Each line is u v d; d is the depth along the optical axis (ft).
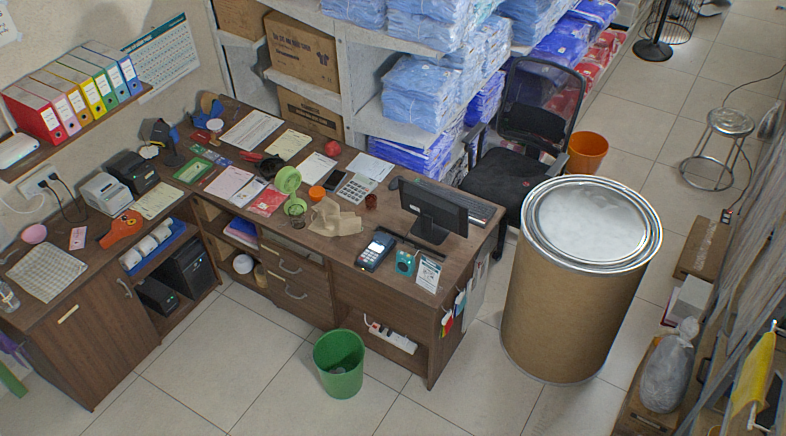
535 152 11.955
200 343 10.725
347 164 10.201
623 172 13.615
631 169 13.678
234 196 9.613
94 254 8.901
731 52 16.881
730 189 13.197
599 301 8.402
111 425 9.717
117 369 9.855
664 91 15.676
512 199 11.034
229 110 11.254
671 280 11.543
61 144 8.185
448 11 8.059
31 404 9.976
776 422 4.521
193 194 9.799
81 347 9.001
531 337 9.512
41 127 8.017
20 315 8.182
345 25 9.177
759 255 9.370
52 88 8.067
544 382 10.076
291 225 9.249
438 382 10.138
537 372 10.006
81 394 9.364
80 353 9.029
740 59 16.638
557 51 12.405
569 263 8.085
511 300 9.678
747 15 18.249
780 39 17.310
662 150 14.104
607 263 8.029
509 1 11.511
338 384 9.496
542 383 10.112
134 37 9.683
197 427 9.675
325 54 9.997
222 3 10.479
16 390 9.903
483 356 10.464
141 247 9.749
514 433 9.537
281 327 10.921
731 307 8.723
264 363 10.431
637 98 15.490
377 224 9.241
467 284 9.037
